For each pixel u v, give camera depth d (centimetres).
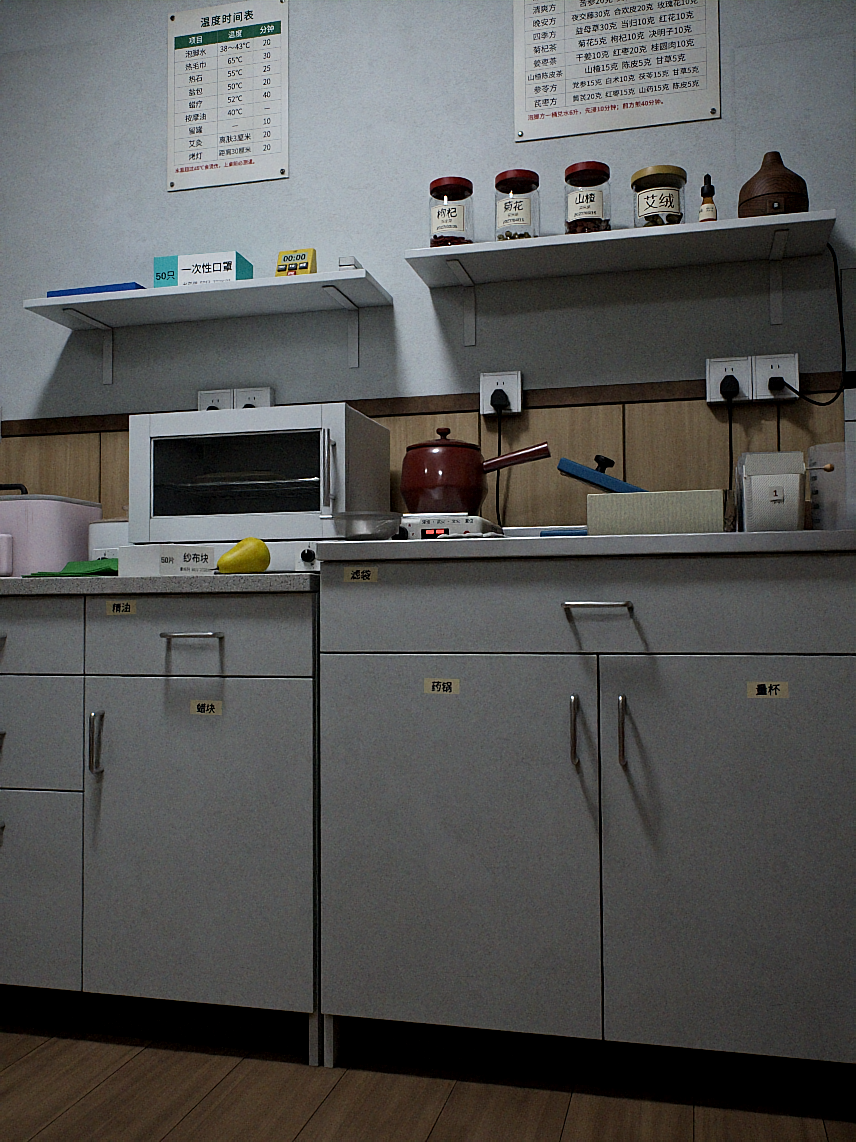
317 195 236.2
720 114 214.9
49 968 183.0
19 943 184.7
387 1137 148.6
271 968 172.9
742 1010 154.5
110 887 180.7
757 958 154.3
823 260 208.8
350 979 169.5
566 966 161.1
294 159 237.9
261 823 174.3
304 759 172.9
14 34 257.7
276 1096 161.5
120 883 180.3
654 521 174.5
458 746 166.6
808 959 152.5
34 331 253.0
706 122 215.5
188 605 179.1
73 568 203.0
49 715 185.0
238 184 241.1
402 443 228.5
